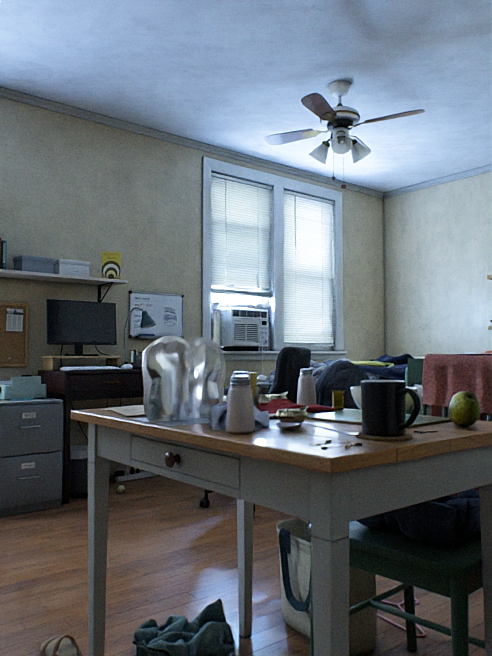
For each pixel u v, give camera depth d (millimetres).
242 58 3464
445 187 5811
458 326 5655
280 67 3573
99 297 4249
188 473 1207
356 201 6114
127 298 4397
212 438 1077
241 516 1862
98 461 1547
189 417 1398
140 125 4471
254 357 5132
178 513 3289
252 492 1047
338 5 2939
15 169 3910
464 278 5621
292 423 1173
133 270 4438
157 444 1306
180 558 2562
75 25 3115
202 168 4874
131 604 2090
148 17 3042
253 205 5249
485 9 2975
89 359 4188
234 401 1107
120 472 4124
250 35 3215
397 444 976
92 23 3097
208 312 4841
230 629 1784
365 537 1394
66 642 1784
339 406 1578
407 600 1754
